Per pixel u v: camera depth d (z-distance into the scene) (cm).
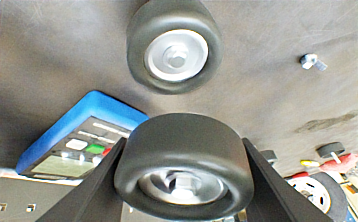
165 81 12.4
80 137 17.6
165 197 9.0
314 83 23.1
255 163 7.7
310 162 56.4
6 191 27.2
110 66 15.3
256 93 22.5
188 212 9.1
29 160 20.2
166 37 10.2
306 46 17.7
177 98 20.4
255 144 36.8
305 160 55.9
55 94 16.7
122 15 12.2
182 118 7.0
